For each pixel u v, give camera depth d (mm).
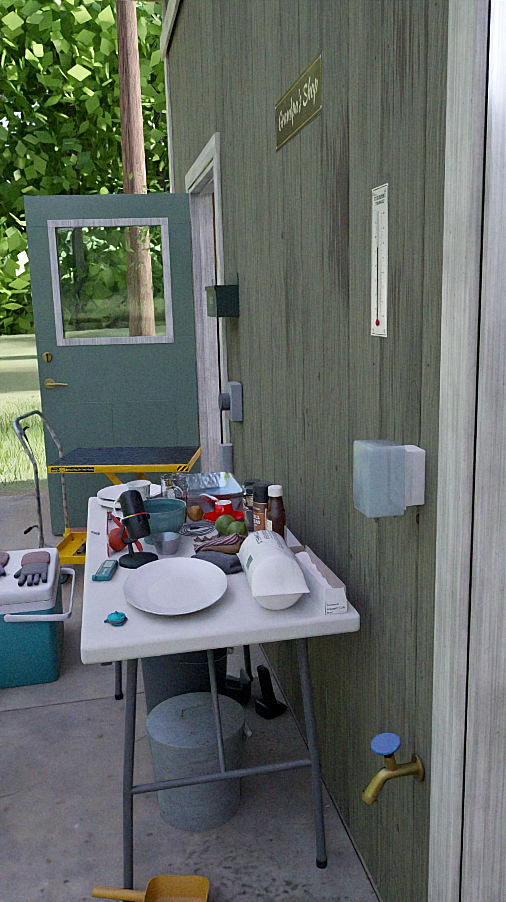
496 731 1260
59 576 3144
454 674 1251
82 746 2422
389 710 1631
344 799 2024
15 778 2267
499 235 1092
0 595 2725
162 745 1969
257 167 2563
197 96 3826
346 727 1960
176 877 1790
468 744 1262
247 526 2217
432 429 1320
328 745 2149
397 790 1615
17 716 2608
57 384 4361
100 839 2001
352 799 1950
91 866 1906
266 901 1781
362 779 1854
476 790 1274
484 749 1261
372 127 1504
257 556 1679
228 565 1879
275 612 1652
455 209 1140
